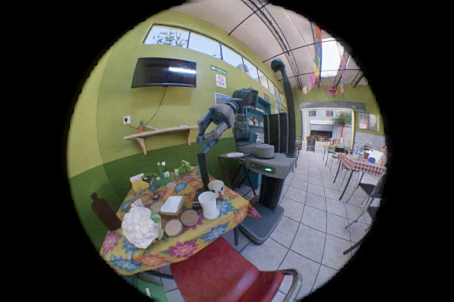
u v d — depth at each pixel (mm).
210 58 822
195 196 411
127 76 274
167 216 273
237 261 236
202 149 279
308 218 620
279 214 658
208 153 1178
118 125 397
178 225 228
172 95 716
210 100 1039
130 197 339
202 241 230
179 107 810
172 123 805
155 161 746
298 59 1168
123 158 489
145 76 356
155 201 363
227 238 669
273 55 1409
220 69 990
